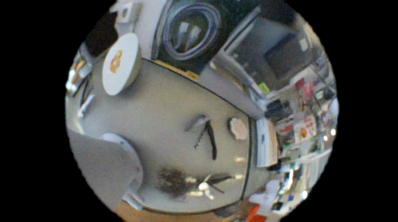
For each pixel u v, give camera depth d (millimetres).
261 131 300
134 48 76
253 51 51
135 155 88
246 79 232
